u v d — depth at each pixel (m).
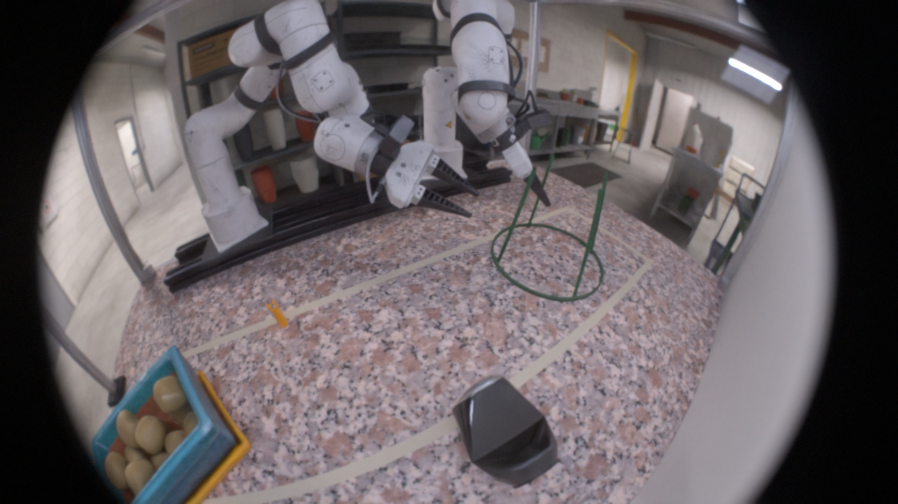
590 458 0.206
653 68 4.236
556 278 0.436
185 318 0.340
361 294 0.408
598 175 3.105
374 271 0.451
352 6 1.364
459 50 0.299
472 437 0.207
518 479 0.171
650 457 0.184
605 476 0.184
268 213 0.535
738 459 0.056
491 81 0.309
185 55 1.020
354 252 0.492
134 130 2.639
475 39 0.280
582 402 0.263
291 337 0.338
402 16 1.872
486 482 0.202
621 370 0.289
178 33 0.821
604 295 0.401
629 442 0.209
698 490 0.073
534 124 0.387
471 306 0.391
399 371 0.308
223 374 0.275
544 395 0.276
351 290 0.414
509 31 0.396
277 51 0.263
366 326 0.360
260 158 1.705
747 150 2.797
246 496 0.155
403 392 0.286
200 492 0.123
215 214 0.394
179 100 1.242
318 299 0.397
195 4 0.734
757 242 0.264
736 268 0.349
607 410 0.248
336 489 0.189
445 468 0.216
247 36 0.214
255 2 1.105
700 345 0.291
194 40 0.826
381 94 1.939
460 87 0.325
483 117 0.345
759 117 2.049
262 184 1.947
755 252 0.259
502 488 0.195
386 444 0.236
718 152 1.302
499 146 0.421
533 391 0.282
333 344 0.334
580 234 0.547
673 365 0.277
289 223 0.507
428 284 0.427
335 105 0.331
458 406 0.231
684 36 2.524
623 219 0.614
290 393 0.272
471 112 0.345
